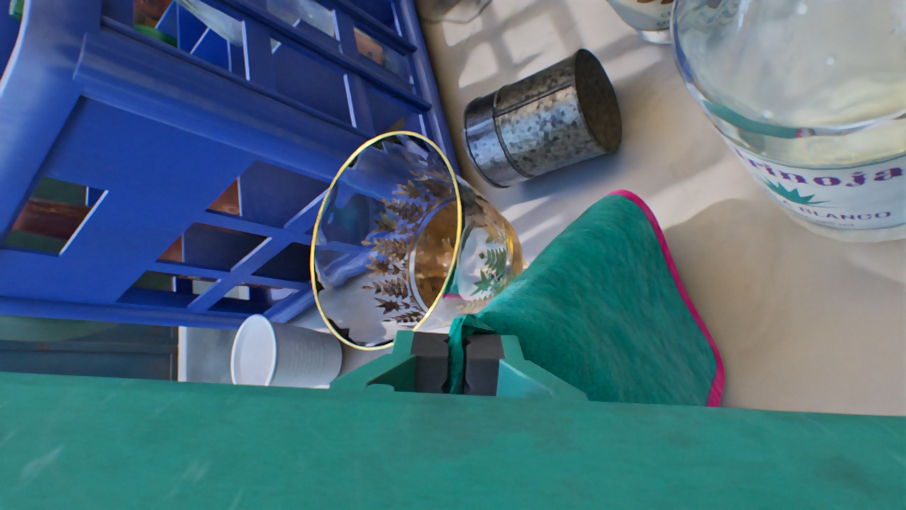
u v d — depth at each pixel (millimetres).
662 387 186
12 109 219
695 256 284
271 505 68
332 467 75
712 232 281
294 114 284
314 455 77
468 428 86
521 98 303
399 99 391
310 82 390
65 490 68
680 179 297
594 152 302
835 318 240
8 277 349
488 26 416
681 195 295
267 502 68
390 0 453
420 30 452
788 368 249
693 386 213
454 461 78
